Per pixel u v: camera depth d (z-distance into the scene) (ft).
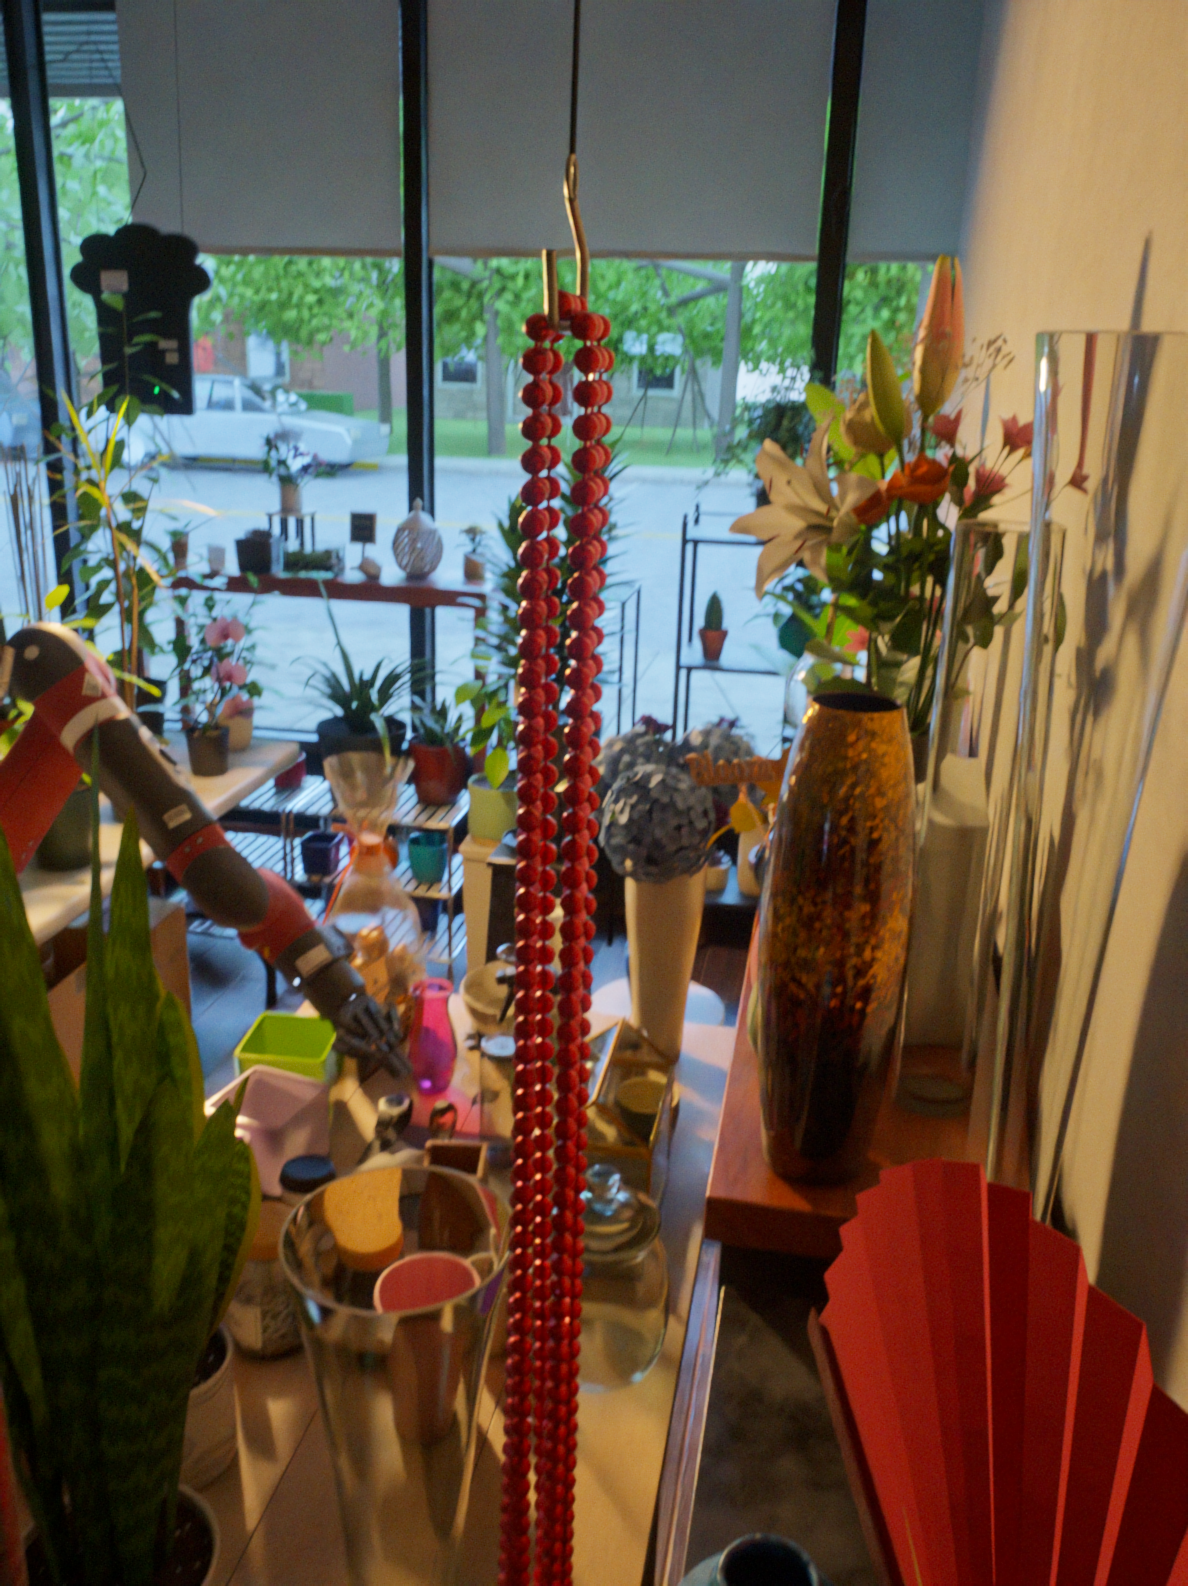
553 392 1.220
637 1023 6.449
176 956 11.105
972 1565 1.953
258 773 10.885
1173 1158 2.574
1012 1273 1.857
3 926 2.570
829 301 12.528
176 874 5.364
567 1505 1.628
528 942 1.333
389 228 13.187
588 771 1.328
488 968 6.839
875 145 12.130
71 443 14.650
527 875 1.299
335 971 5.700
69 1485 3.075
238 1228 4.065
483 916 12.030
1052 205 5.408
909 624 4.307
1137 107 3.826
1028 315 5.867
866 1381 2.517
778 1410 3.049
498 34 12.467
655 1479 4.089
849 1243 2.591
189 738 10.588
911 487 3.934
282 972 5.729
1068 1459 1.657
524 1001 1.344
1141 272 3.575
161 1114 2.666
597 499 1.217
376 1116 5.982
